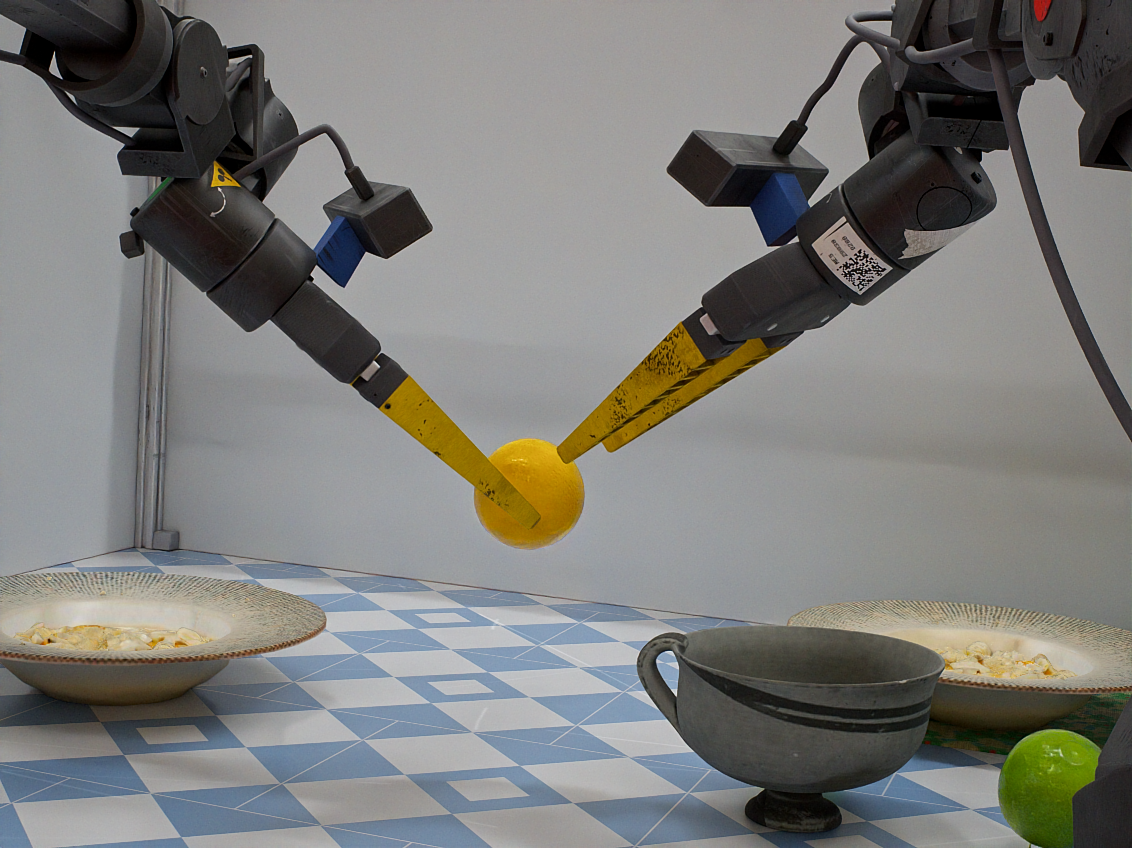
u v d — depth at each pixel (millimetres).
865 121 872
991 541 1414
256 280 877
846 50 844
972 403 1412
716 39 1463
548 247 1527
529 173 1528
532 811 936
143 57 777
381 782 971
